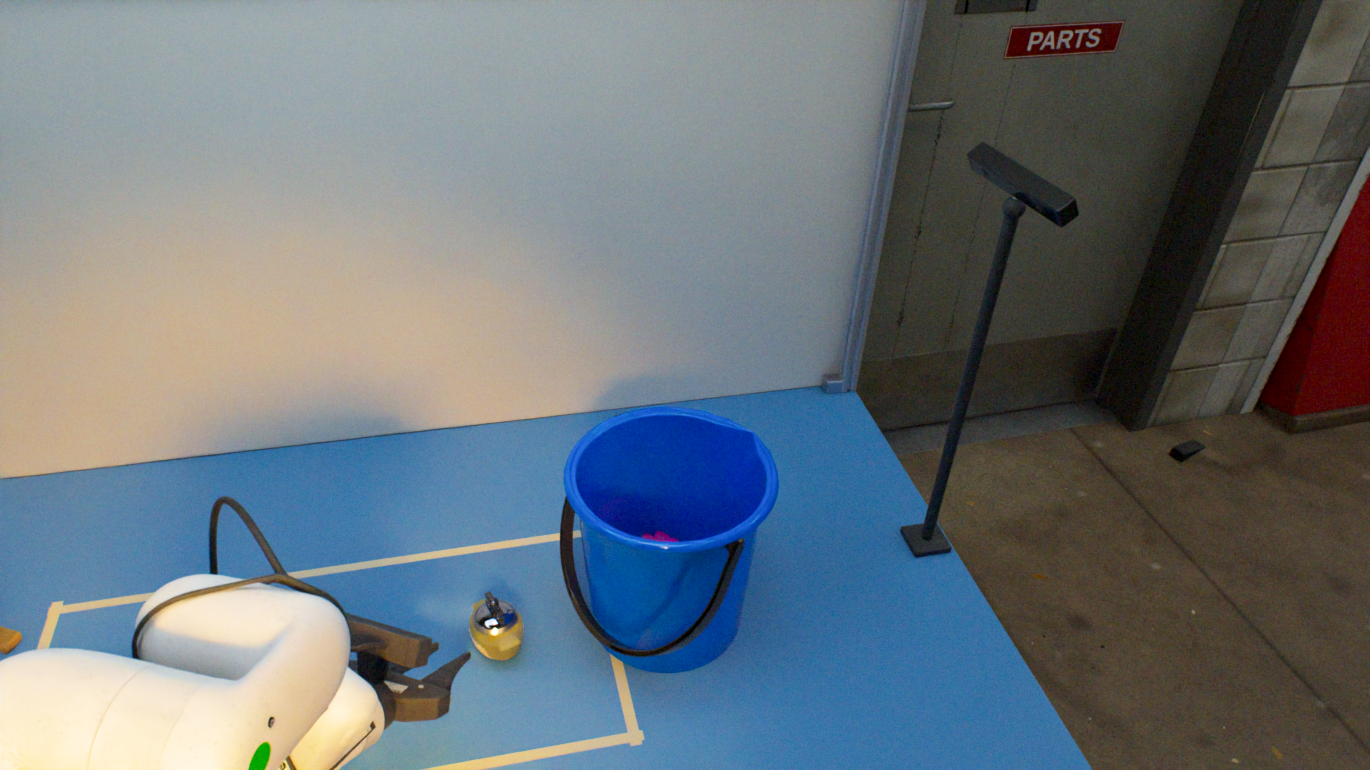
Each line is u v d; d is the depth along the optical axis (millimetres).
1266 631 2344
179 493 1584
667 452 1394
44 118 1291
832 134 1561
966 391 1362
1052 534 2580
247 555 1483
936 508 1495
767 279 1699
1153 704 2169
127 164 1349
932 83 2245
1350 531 2625
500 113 1422
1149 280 2749
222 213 1418
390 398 1672
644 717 1282
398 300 1565
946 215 2477
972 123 2337
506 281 1588
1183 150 2552
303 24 1293
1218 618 2371
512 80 1397
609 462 1360
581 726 1269
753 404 1819
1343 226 2689
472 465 1660
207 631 677
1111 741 2092
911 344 2707
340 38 1313
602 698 1303
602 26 1380
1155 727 2123
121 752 565
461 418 1730
